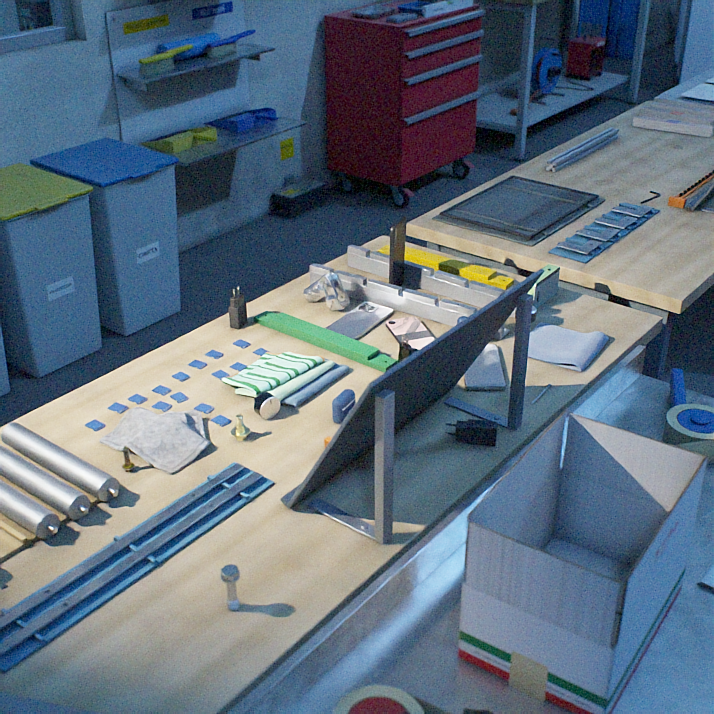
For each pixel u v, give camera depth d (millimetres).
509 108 5953
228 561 1425
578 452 1370
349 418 1346
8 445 1653
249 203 4800
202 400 1808
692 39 6583
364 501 1545
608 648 1105
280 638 1293
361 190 5239
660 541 1145
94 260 3716
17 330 3476
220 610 1338
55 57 3716
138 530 1462
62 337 3560
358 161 4994
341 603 1353
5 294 3416
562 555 1422
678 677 1234
